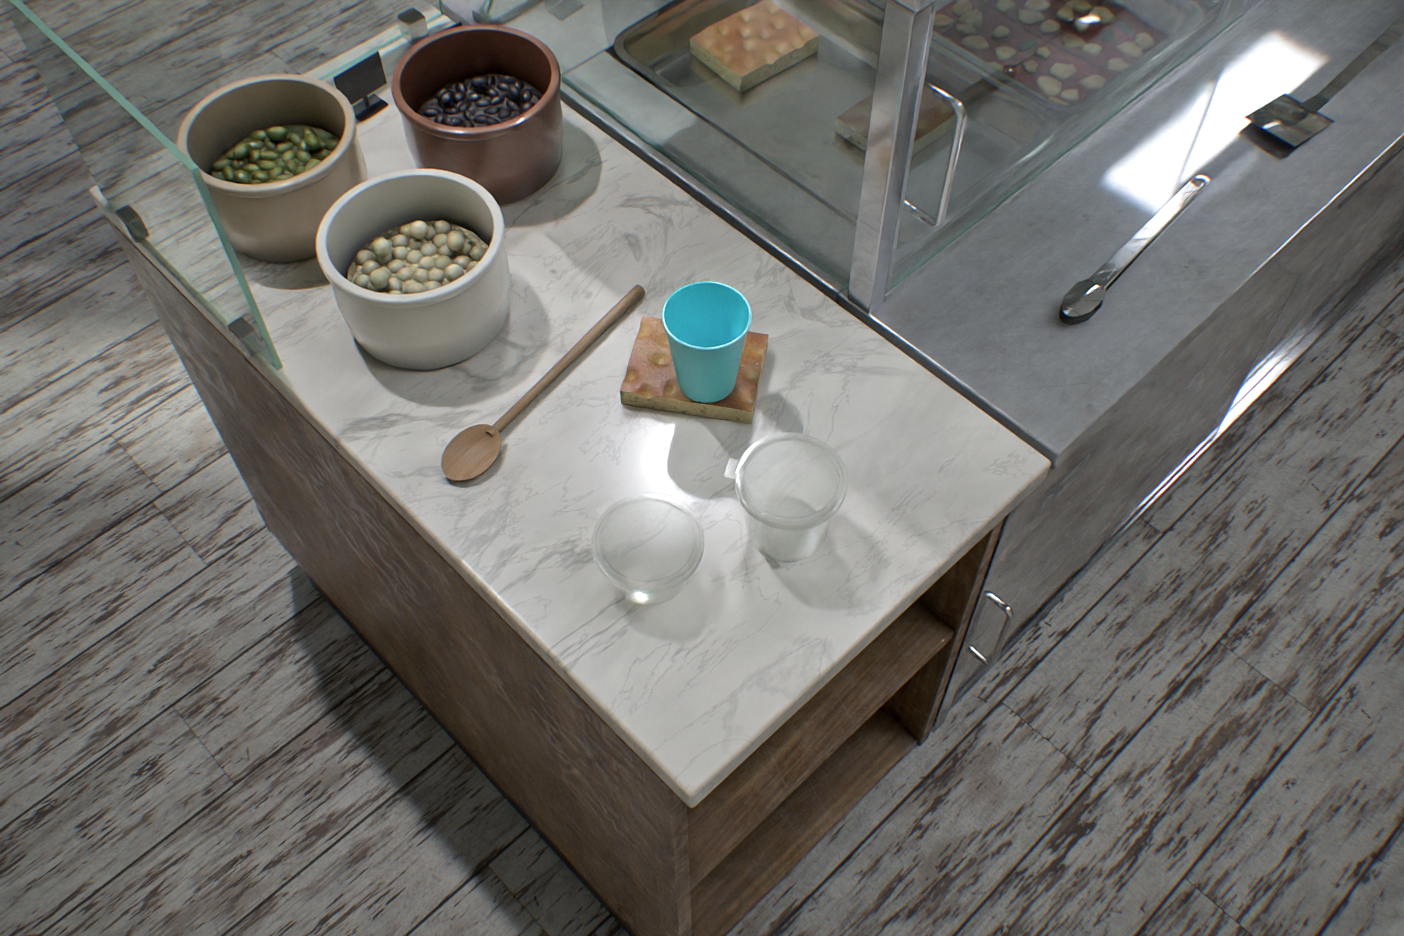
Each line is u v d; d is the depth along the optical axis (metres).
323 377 1.420
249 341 1.418
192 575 2.308
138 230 1.522
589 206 1.572
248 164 1.508
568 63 1.724
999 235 1.548
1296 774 2.107
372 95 1.680
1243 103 1.685
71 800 2.072
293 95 1.533
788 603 1.263
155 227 1.549
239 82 1.509
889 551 1.297
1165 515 2.390
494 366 1.430
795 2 1.874
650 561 1.290
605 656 1.230
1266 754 2.126
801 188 1.628
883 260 1.414
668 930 1.629
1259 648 2.236
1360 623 2.264
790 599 1.266
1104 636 2.247
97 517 2.376
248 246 1.492
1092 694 2.185
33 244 2.766
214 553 2.334
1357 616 2.272
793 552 1.296
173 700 2.171
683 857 1.382
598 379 1.420
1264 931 1.965
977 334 1.460
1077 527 1.901
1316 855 2.031
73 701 2.169
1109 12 1.850
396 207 1.454
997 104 1.707
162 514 2.380
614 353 1.441
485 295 1.378
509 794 1.950
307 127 1.546
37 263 2.735
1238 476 2.440
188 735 2.136
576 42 1.749
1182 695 2.185
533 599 1.265
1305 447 2.479
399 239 1.441
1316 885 2.005
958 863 2.022
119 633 2.242
